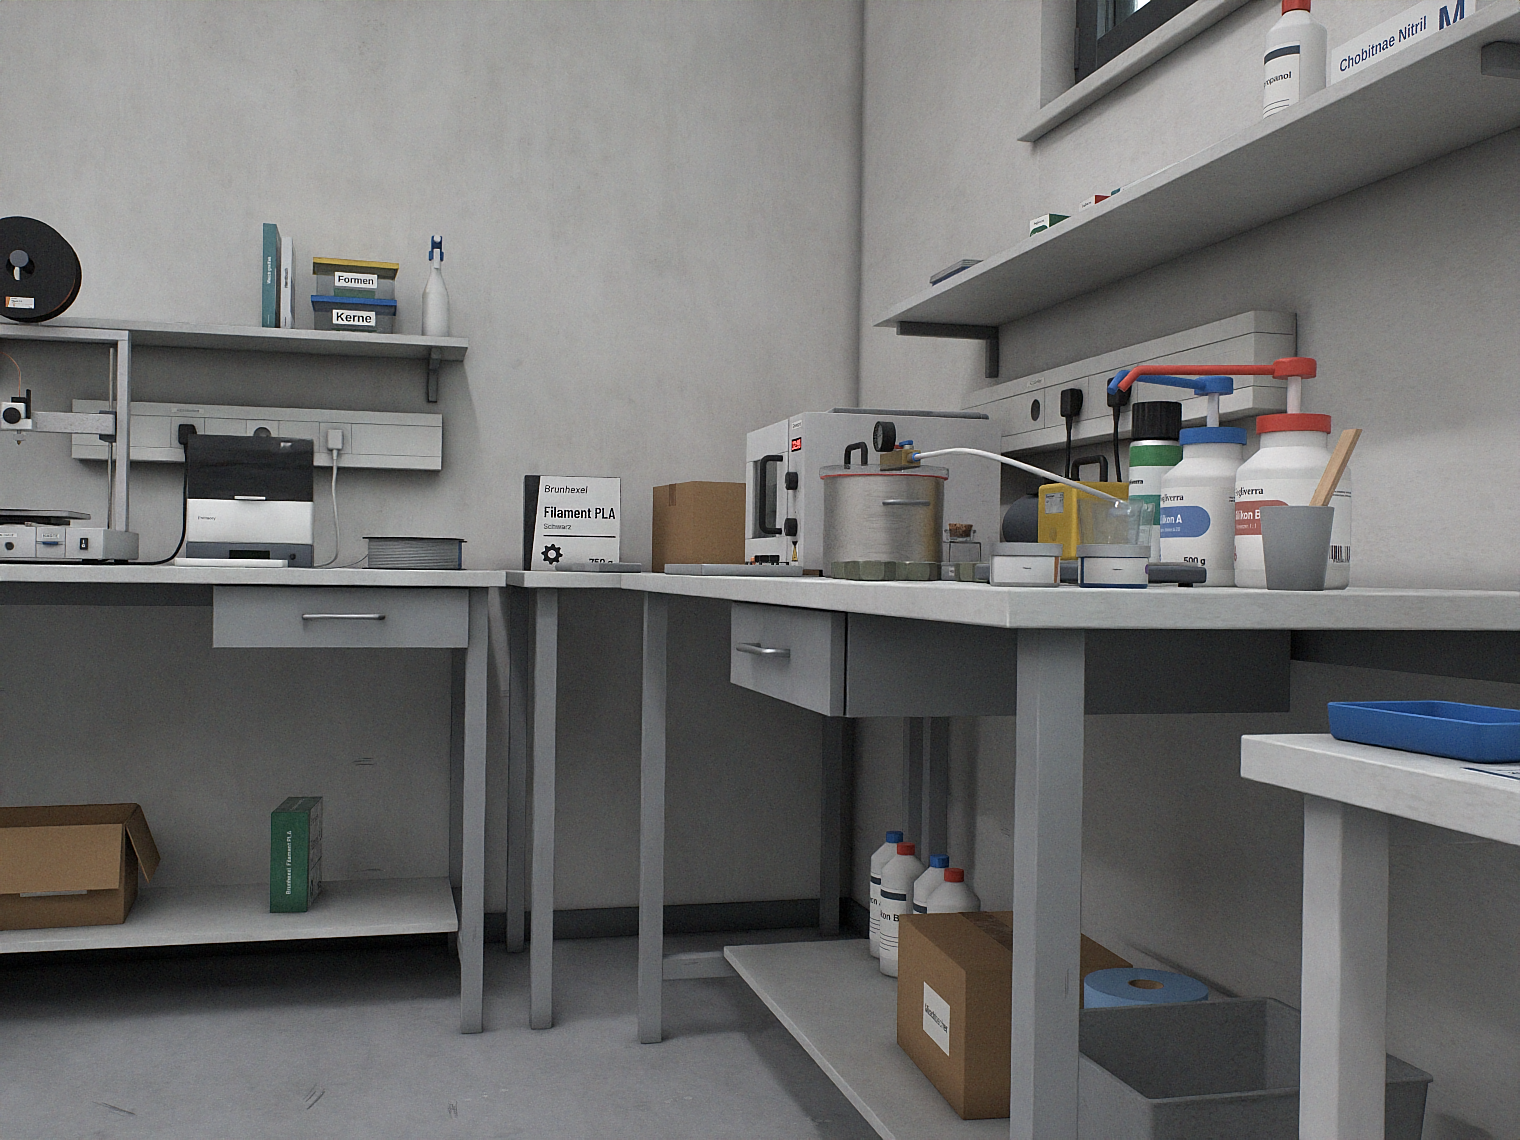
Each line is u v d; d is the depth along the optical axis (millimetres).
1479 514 1606
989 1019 1932
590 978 3198
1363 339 1801
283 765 3376
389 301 3238
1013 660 1632
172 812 3316
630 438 3576
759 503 2569
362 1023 2861
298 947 3375
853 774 3717
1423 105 1491
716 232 3627
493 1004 2998
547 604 2840
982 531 2531
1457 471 1640
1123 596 1097
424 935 3447
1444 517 1659
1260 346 1919
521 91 3504
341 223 3401
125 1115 2369
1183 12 2154
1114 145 2426
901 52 3442
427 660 3456
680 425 3607
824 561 2163
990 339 2867
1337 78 1574
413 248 3442
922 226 3291
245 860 3356
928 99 3265
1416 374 1707
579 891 3551
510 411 3502
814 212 3691
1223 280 2104
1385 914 964
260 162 3355
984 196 2951
